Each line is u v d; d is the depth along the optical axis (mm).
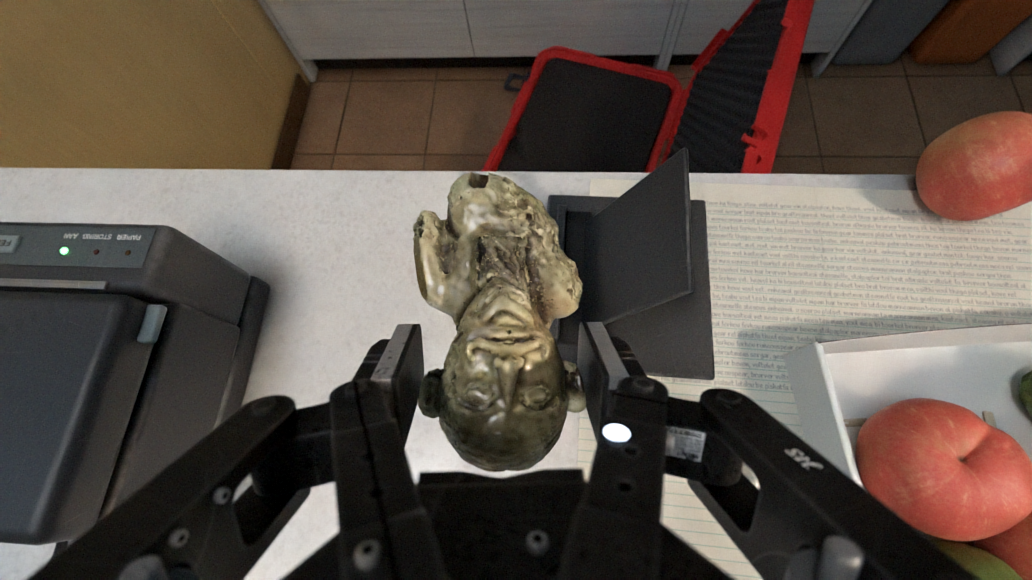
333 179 453
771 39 853
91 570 66
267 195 452
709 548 326
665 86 1284
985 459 262
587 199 416
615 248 349
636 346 369
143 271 292
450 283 147
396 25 1440
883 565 67
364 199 443
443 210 432
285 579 66
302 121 1628
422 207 435
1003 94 1468
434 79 1651
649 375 363
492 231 145
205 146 1202
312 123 1622
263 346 400
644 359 365
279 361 394
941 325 366
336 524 348
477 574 66
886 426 292
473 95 1614
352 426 96
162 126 1071
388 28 1452
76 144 883
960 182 348
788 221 404
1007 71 1474
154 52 1045
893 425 289
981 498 256
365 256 422
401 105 1622
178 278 310
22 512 235
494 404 129
